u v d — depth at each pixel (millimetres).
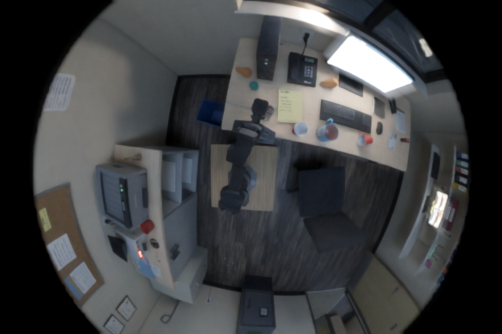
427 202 817
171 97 1401
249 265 1867
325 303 2043
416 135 1149
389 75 452
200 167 1650
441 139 651
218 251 1847
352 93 752
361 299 1367
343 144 819
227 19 542
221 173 1019
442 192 579
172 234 1063
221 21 559
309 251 1785
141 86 893
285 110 798
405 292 610
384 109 731
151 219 850
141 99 953
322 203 1172
